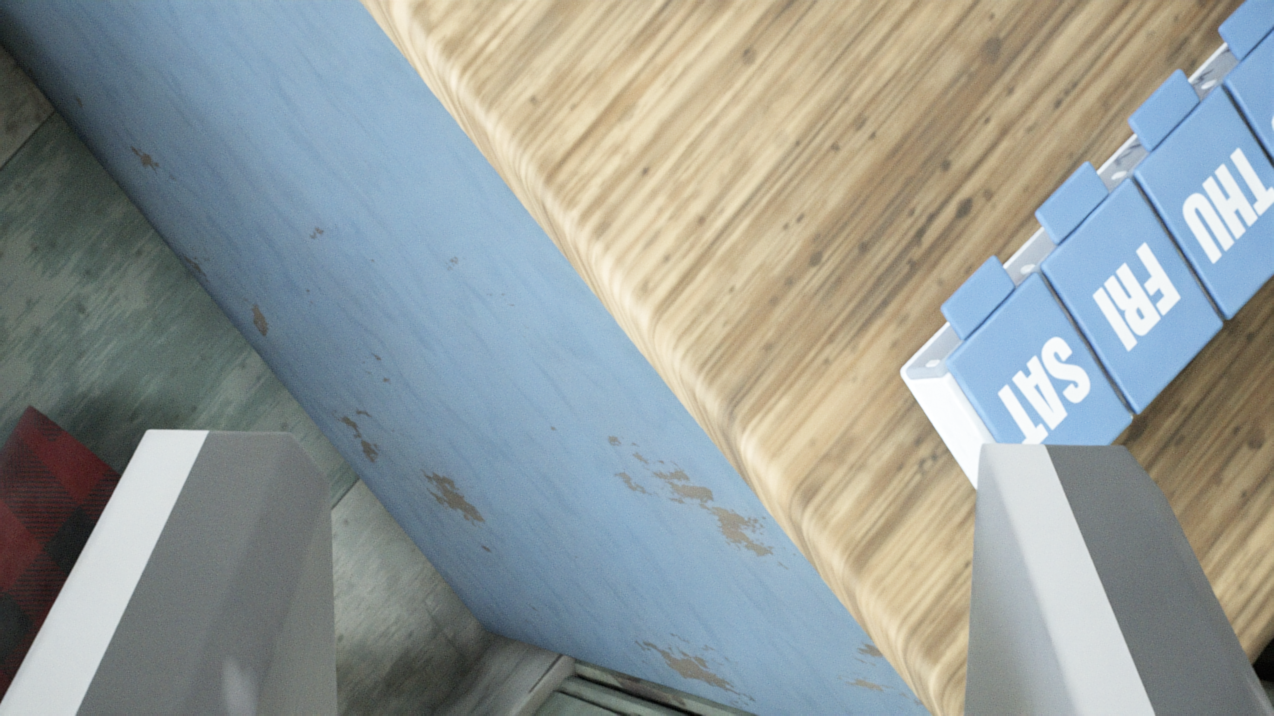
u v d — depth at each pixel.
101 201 1.399
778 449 0.654
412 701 1.435
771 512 0.670
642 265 0.646
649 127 0.647
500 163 0.647
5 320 1.384
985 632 0.130
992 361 0.638
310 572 0.125
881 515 0.660
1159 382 0.649
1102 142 0.679
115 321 1.399
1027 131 0.673
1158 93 0.652
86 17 1.105
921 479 0.663
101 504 1.328
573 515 0.994
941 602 0.664
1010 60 0.673
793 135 0.657
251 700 0.108
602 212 0.644
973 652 0.135
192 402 1.408
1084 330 0.645
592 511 0.958
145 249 1.404
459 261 0.846
